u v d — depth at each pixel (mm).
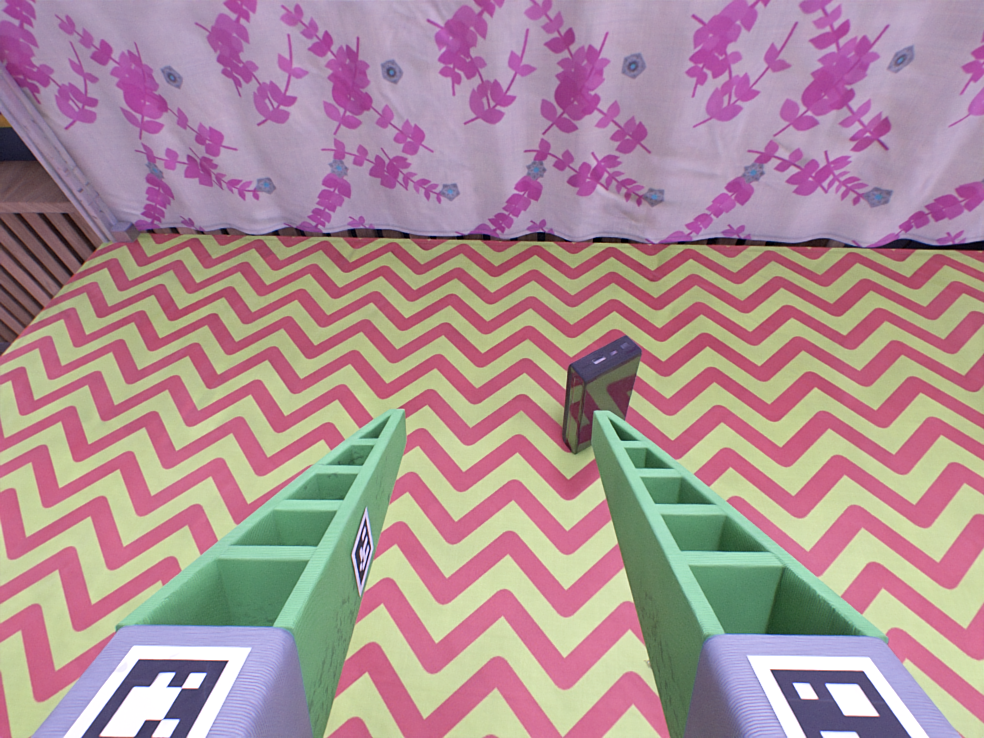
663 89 674
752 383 670
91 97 783
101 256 922
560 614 513
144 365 753
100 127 819
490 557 552
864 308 738
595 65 659
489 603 523
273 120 773
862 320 724
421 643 504
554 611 515
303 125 780
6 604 552
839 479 582
